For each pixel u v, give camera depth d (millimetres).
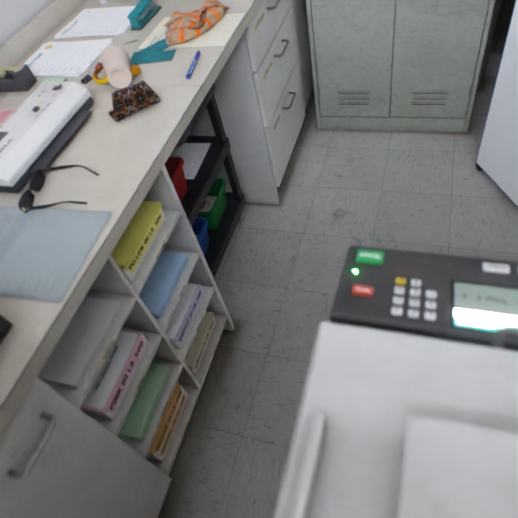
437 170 2119
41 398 809
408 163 2183
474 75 2024
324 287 1821
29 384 757
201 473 1457
